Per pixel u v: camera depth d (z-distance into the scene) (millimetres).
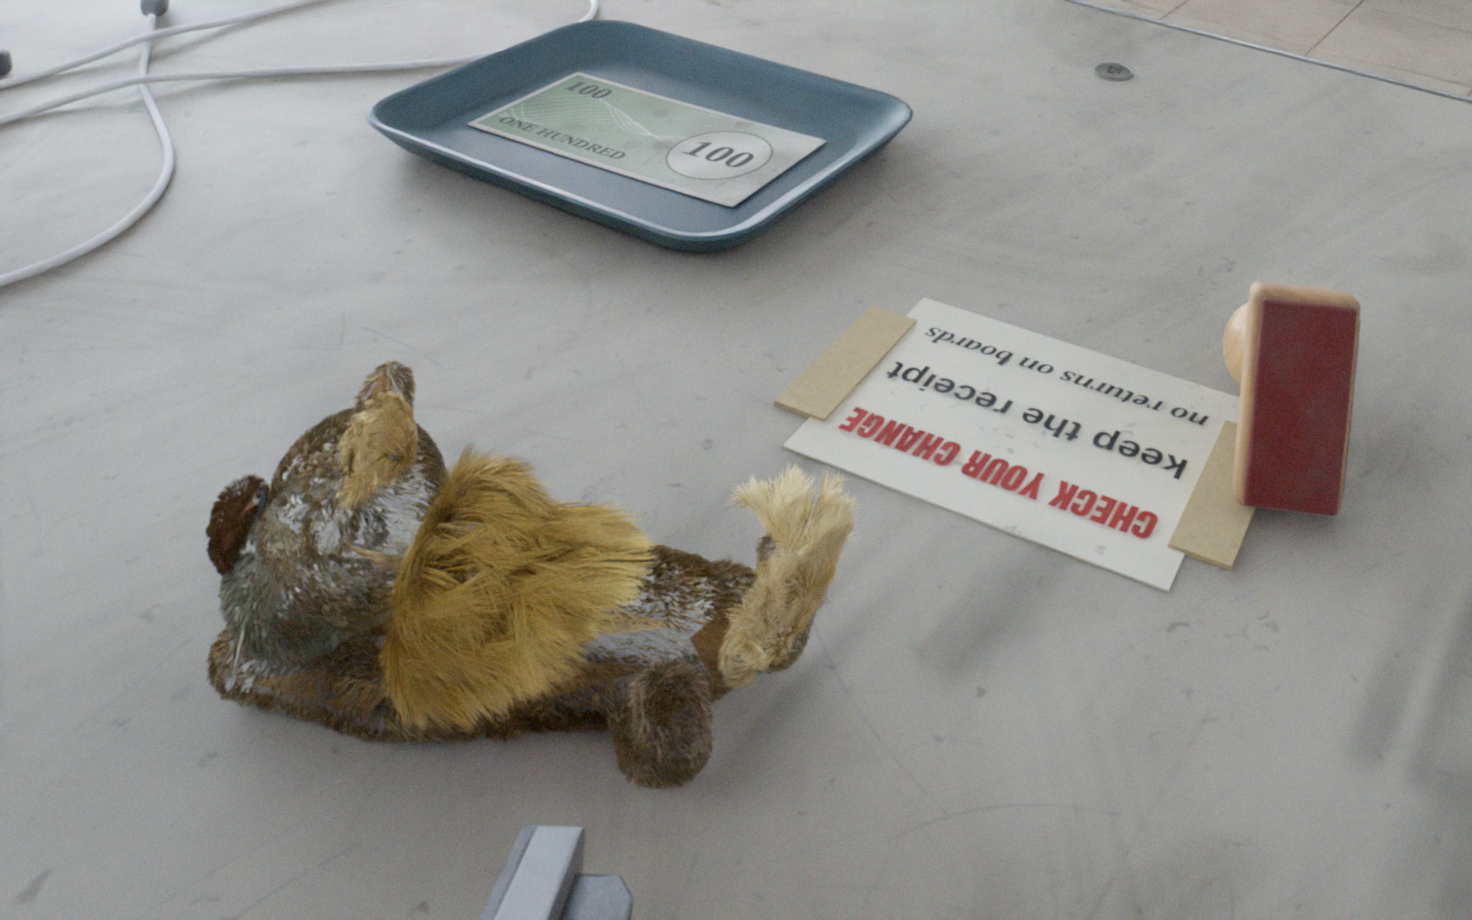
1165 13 3545
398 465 273
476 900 249
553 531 292
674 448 383
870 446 388
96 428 368
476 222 495
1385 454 400
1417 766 293
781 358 427
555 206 499
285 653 266
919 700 305
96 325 413
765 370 420
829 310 454
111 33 637
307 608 266
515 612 271
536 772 277
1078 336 449
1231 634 330
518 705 285
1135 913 257
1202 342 450
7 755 278
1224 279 490
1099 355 438
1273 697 311
